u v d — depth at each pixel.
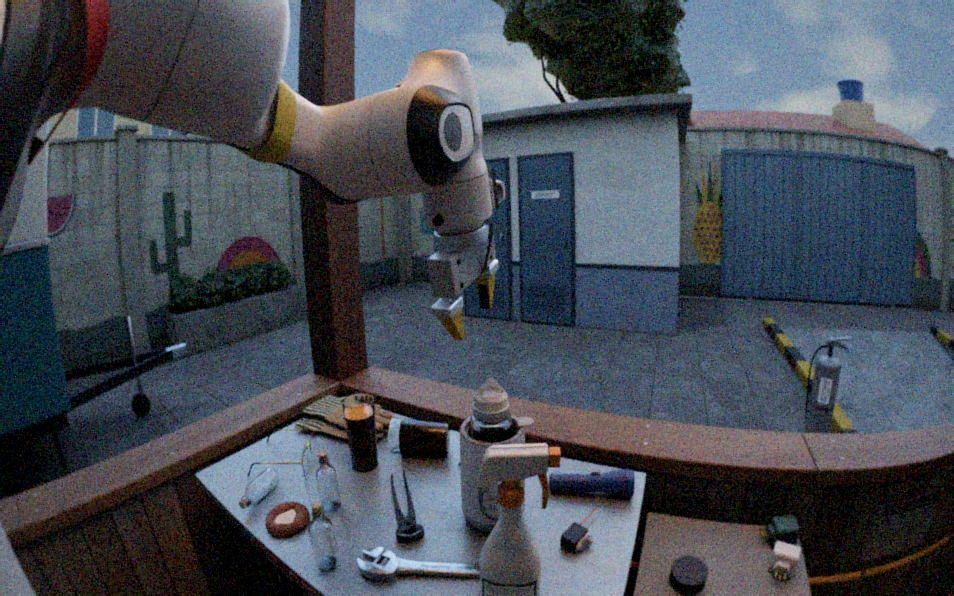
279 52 0.195
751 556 0.531
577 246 5.389
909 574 0.353
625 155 4.896
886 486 0.461
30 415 1.265
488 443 0.582
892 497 0.447
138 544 0.595
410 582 0.507
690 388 3.334
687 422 2.780
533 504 0.669
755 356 3.827
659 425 0.842
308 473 0.760
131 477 0.607
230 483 0.695
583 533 0.558
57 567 0.365
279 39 0.190
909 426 2.054
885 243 4.580
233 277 5.287
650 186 4.787
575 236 5.386
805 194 5.431
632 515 0.607
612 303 5.230
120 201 4.020
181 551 0.696
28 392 1.274
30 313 1.337
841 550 0.522
